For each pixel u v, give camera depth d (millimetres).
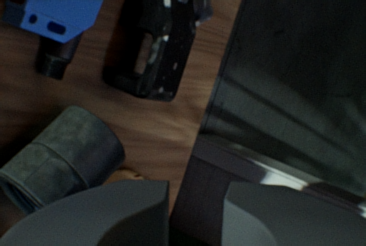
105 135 259
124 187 123
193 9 292
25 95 258
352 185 3783
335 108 2942
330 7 2449
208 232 1830
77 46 255
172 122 363
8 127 257
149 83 277
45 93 268
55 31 247
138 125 336
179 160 385
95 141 256
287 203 110
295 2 2161
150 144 352
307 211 103
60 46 249
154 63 275
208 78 378
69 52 251
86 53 281
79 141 253
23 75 253
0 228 274
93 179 256
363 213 1521
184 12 284
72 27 246
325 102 2789
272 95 2277
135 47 309
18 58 247
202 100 382
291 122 2528
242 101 2094
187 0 286
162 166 371
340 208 107
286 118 2468
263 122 2297
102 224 91
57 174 244
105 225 91
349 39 2772
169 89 290
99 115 305
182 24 280
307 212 102
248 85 2088
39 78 262
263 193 120
